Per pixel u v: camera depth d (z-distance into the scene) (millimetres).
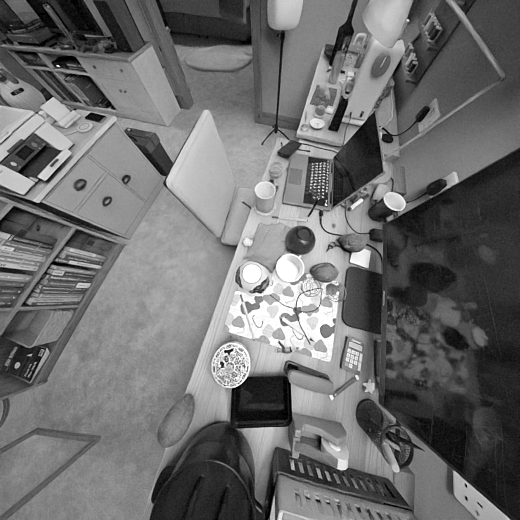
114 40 1273
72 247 1052
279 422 354
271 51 1285
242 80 2224
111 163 1025
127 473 819
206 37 2694
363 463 353
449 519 267
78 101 1858
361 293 483
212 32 2601
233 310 465
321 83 921
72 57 1438
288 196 599
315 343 440
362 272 506
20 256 739
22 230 757
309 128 768
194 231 1359
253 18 1127
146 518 309
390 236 434
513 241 197
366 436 372
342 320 466
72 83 1592
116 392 951
